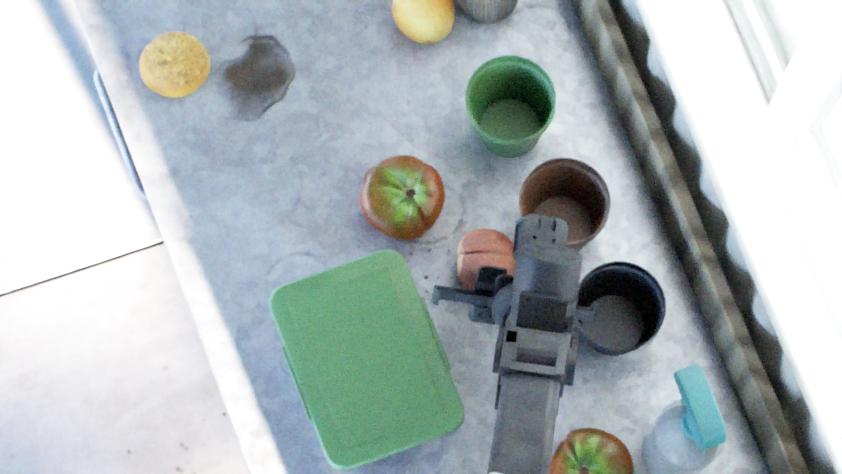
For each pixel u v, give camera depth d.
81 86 2.504
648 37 1.590
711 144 1.427
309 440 1.549
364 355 1.475
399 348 1.480
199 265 1.574
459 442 1.565
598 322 1.602
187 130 1.602
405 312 1.488
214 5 1.633
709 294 1.550
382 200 1.551
